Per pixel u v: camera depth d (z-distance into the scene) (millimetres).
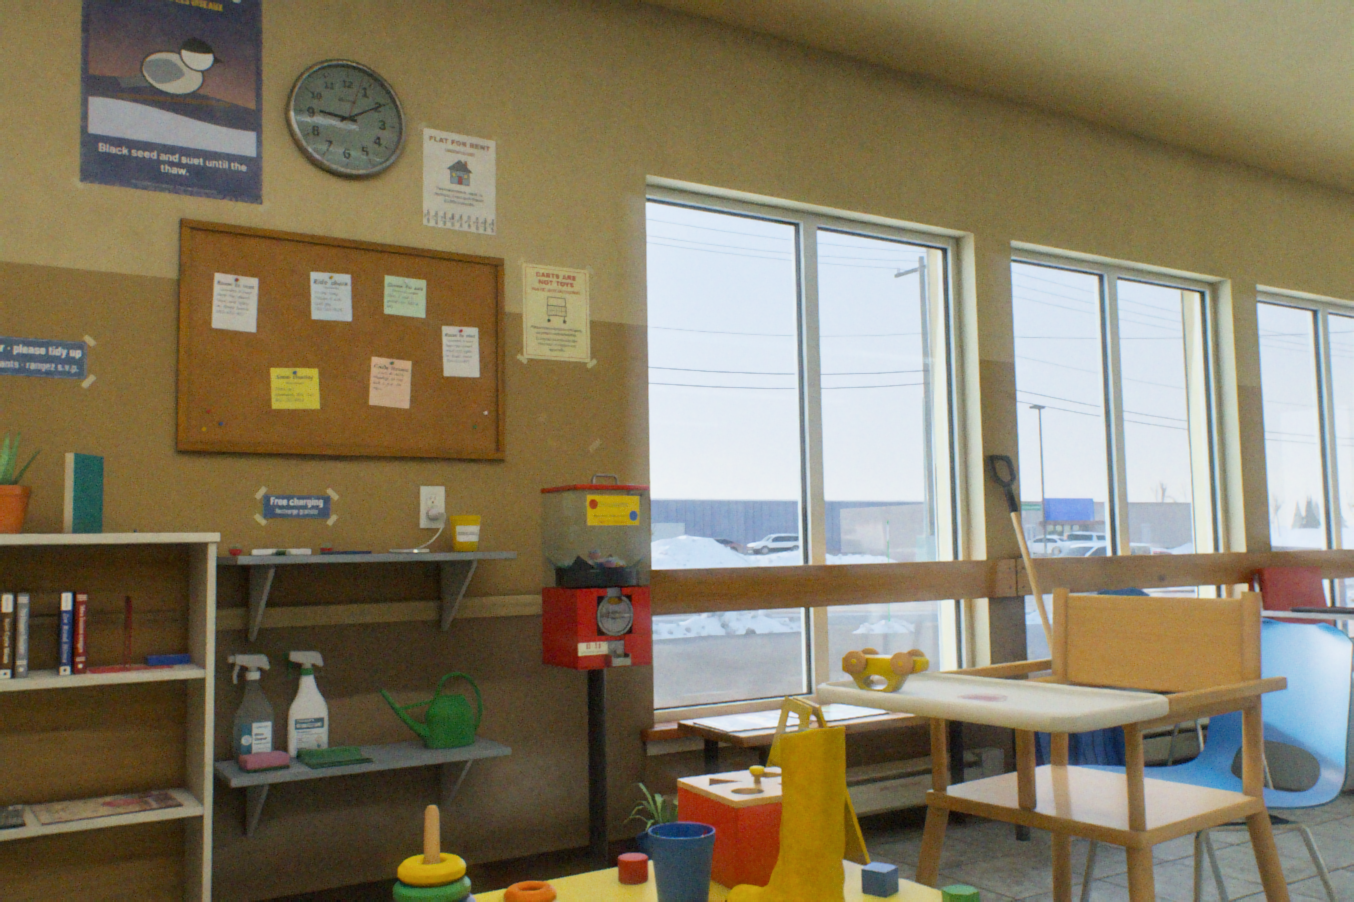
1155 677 1836
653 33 3641
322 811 2924
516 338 3310
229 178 2924
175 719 2752
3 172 2660
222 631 2832
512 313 3309
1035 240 4513
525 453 3296
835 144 4006
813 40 3928
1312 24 3873
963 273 4371
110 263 2764
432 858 1369
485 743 2997
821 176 3961
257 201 2956
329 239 3027
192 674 2540
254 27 2987
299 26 3050
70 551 2663
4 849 2550
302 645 2930
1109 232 4757
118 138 2795
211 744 2546
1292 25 3877
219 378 2863
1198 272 5058
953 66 4162
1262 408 5233
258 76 2982
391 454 3070
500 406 3246
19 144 2682
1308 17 3820
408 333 3129
